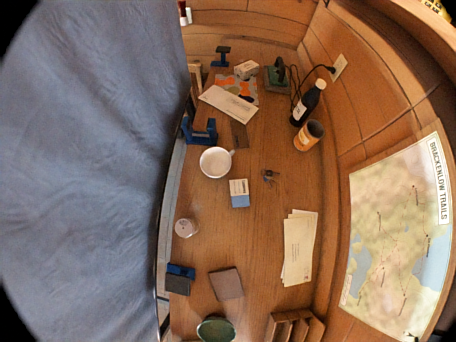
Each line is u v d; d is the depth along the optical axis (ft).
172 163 4.640
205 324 1.078
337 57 1.314
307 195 1.632
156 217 1.880
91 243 0.655
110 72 0.670
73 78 0.375
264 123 1.854
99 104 0.668
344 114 1.352
